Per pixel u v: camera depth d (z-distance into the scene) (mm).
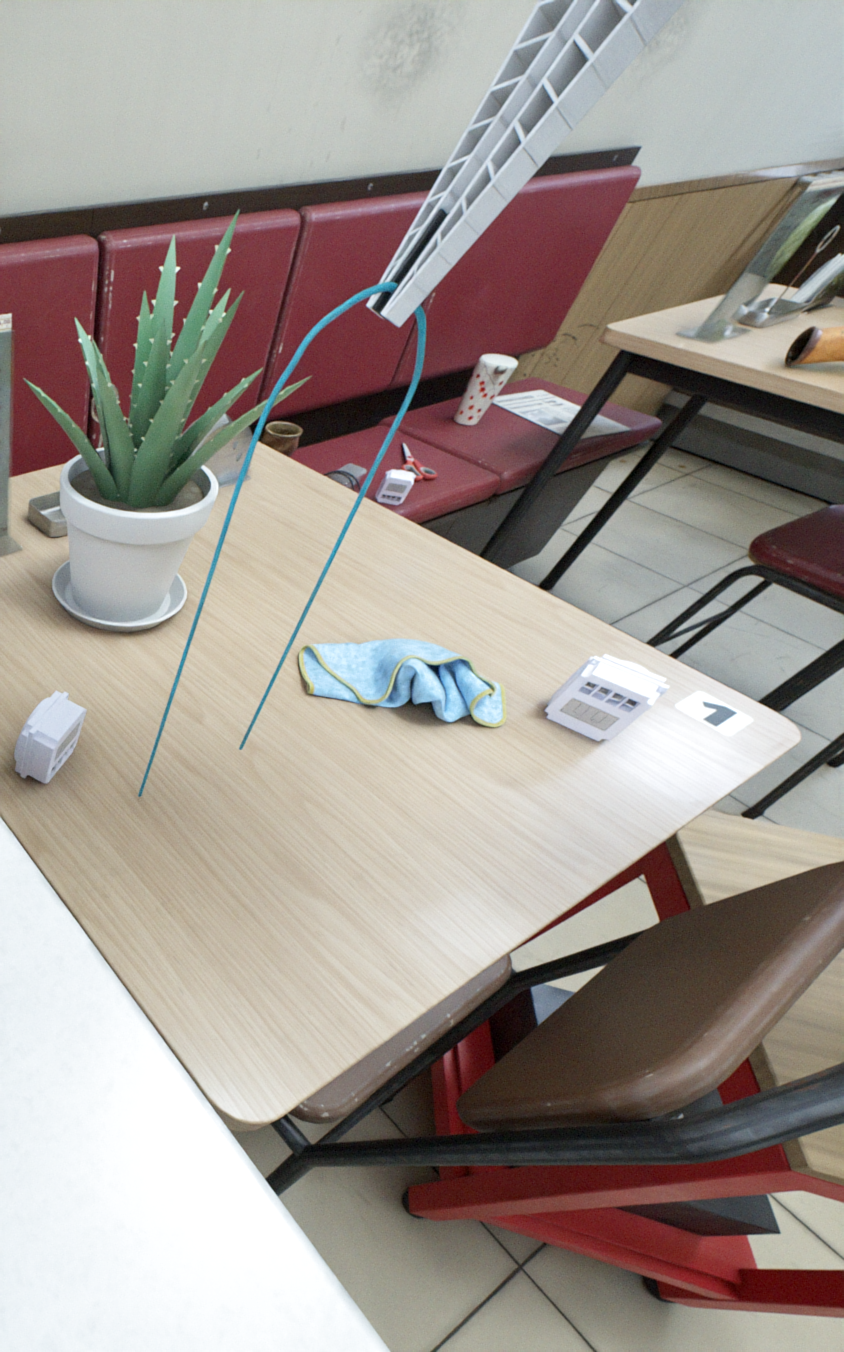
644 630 1877
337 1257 935
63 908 292
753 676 1752
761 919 437
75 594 643
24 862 306
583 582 2031
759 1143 288
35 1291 205
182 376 432
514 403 1698
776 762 1553
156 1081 244
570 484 1761
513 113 214
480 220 225
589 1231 831
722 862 654
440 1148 452
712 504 2354
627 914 1291
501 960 711
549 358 1975
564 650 617
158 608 642
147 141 1019
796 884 455
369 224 1246
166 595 662
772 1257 938
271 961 415
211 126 1048
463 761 526
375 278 1338
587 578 2045
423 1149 468
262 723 552
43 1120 236
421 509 1368
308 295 1286
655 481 2465
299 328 1329
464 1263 932
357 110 1146
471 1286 915
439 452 1519
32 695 572
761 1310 795
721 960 417
